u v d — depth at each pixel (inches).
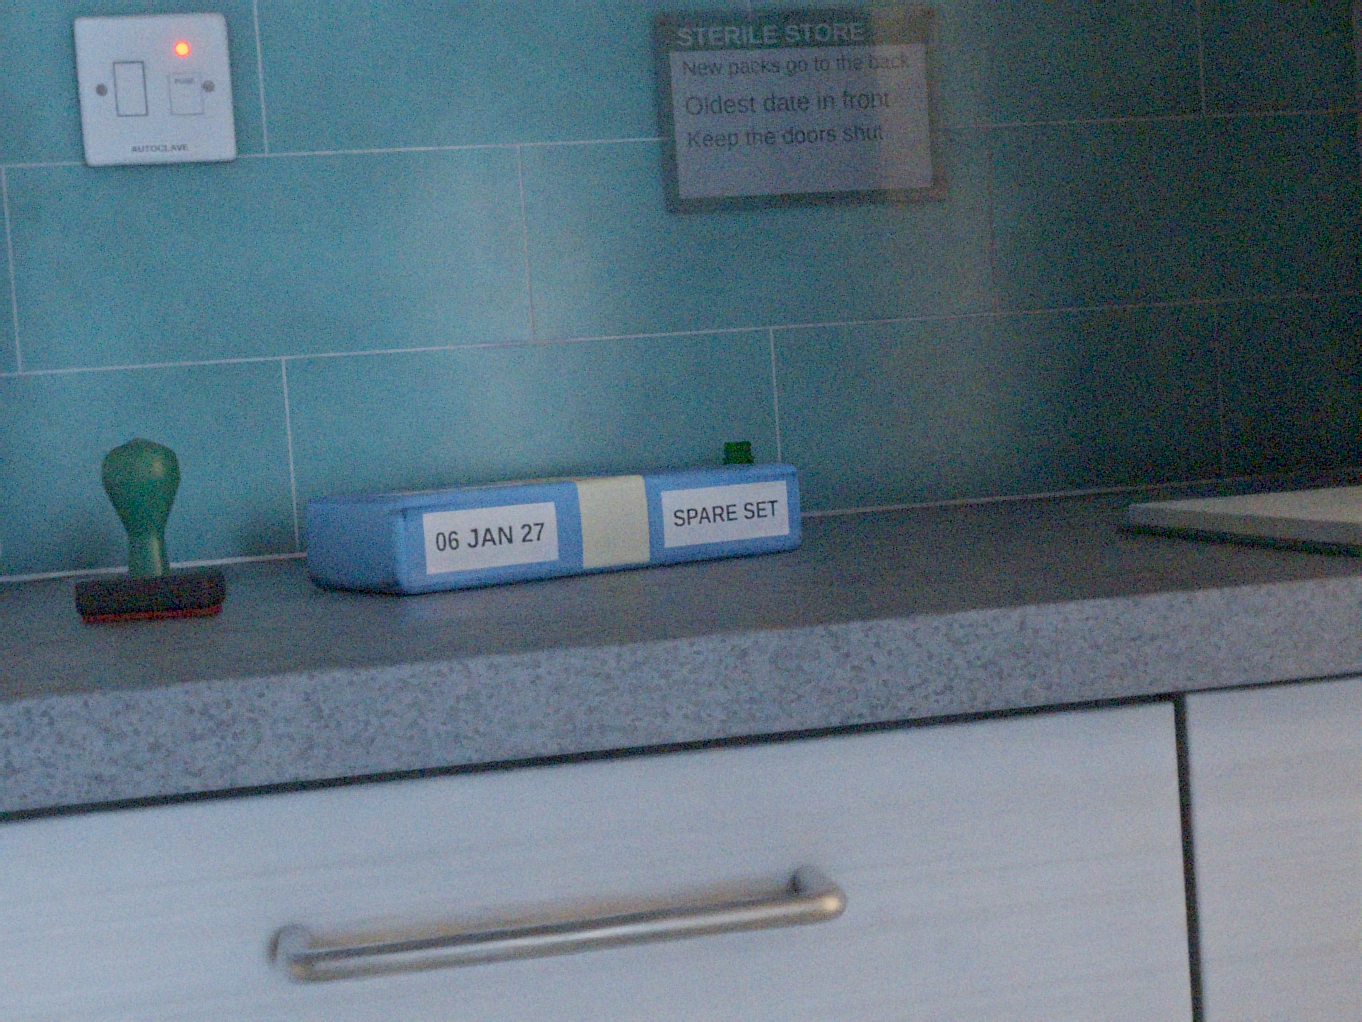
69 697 21.59
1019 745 24.61
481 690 22.47
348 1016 23.07
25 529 44.42
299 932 22.60
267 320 45.33
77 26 43.98
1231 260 49.99
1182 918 25.12
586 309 46.78
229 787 21.98
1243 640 24.31
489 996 23.40
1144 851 24.99
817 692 23.26
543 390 46.63
